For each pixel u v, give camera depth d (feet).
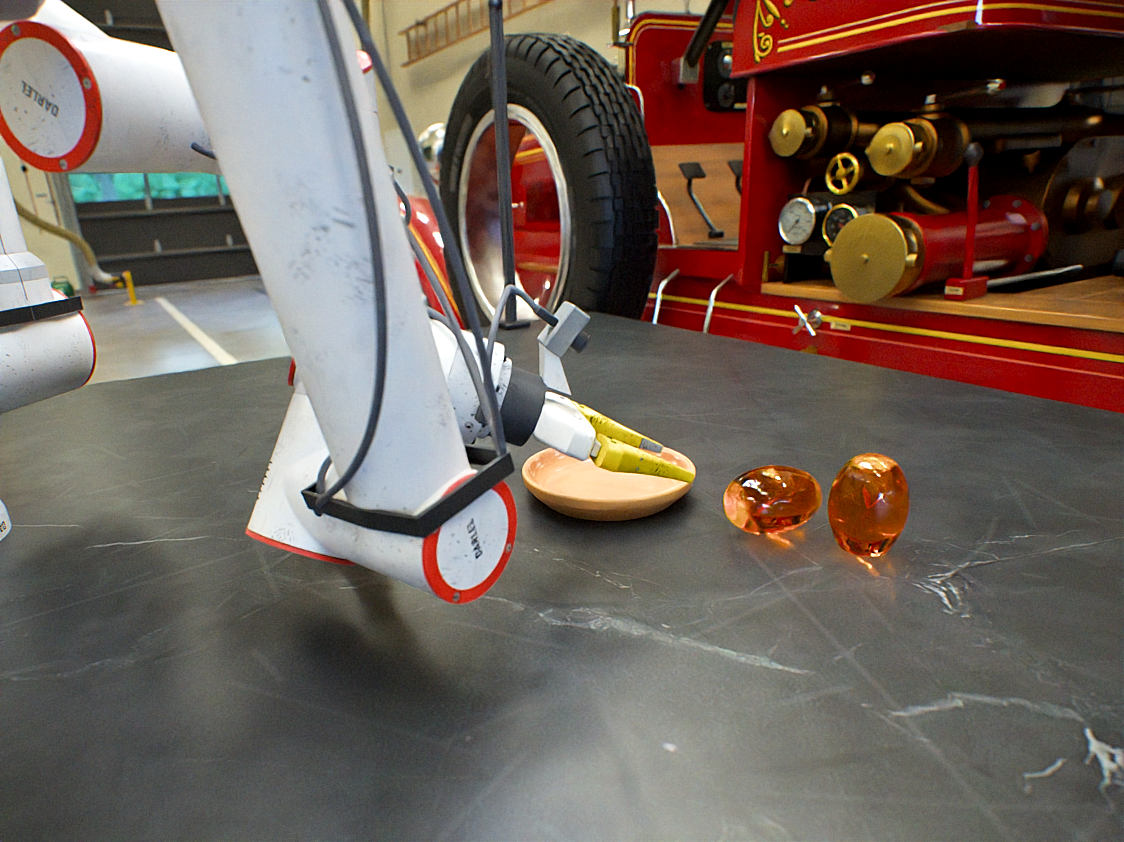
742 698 1.366
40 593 1.905
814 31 4.786
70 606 1.833
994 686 1.358
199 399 3.749
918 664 1.430
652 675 1.444
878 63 5.159
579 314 1.712
